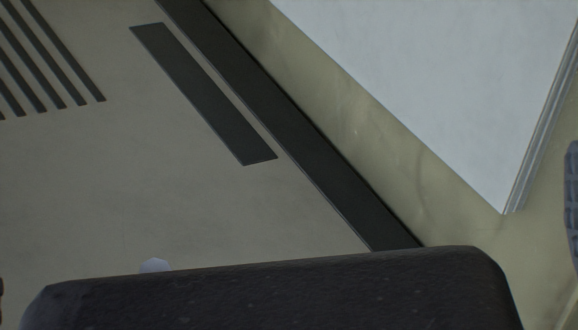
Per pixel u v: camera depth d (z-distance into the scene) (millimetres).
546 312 601
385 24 633
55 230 604
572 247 184
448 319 81
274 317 82
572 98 564
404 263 87
